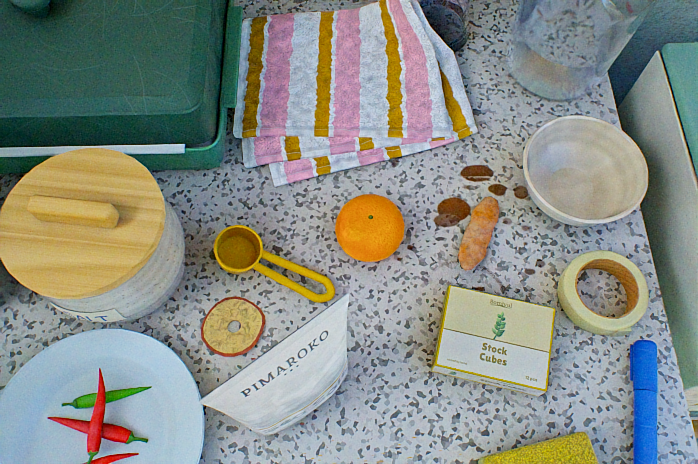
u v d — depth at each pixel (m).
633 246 0.554
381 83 0.608
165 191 0.577
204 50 0.519
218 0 0.568
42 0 0.503
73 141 0.527
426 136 0.583
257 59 0.621
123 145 0.534
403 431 0.488
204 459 0.479
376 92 0.604
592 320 0.503
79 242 0.441
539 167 0.571
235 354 0.511
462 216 0.565
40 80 0.496
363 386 0.502
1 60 0.505
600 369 0.508
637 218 0.565
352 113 0.594
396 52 0.621
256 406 0.370
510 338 0.493
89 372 0.502
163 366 0.494
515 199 0.573
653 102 0.637
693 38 0.818
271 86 0.607
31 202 0.432
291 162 0.582
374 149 0.588
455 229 0.561
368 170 0.586
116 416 0.488
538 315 0.500
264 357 0.335
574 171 0.578
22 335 0.520
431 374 0.506
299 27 0.632
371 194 0.533
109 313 0.469
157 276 0.473
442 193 0.576
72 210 0.430
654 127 0.636
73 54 0.507
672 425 0.490
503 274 0.543
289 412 0.425
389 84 0.608
